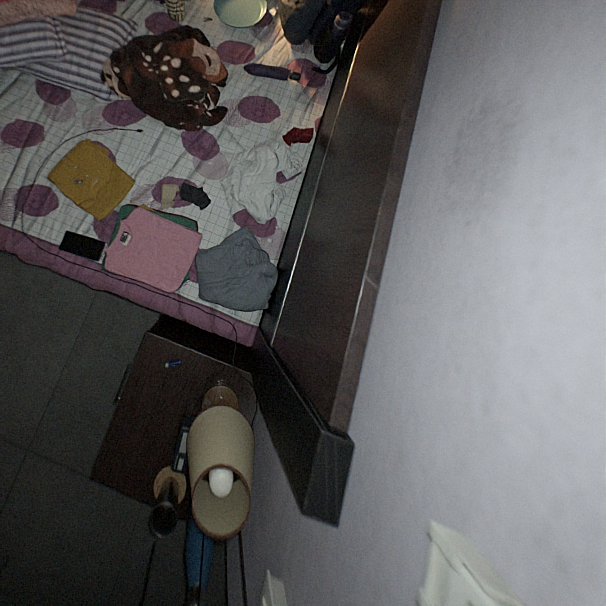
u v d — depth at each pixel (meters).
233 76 1.155
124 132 1.096
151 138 1.091
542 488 0.217
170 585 1.168
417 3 0.636
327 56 1.126
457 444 0.288
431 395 0.335
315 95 1.136
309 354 0.538
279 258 0.999
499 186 0.343
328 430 0.417
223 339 1.140
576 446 0.207
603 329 0.215
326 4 0.992
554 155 0.293
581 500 0.196
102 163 1.049
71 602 1.155
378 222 0.486
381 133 0.579
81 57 1.085
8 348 1.370
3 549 1.193
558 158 0.288
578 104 0.288
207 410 0.697
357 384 0.429
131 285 0.966
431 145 0.503
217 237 1.005
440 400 0.322
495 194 0.345
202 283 0.944
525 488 0.227
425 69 0.556
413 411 0.351
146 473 0.826
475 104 0.431
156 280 0.901
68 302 1.419
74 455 1.271
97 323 1.397
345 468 0.400
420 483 0.311
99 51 1.098
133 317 1.404
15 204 1.030
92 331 1.388
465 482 0.269
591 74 0.285
